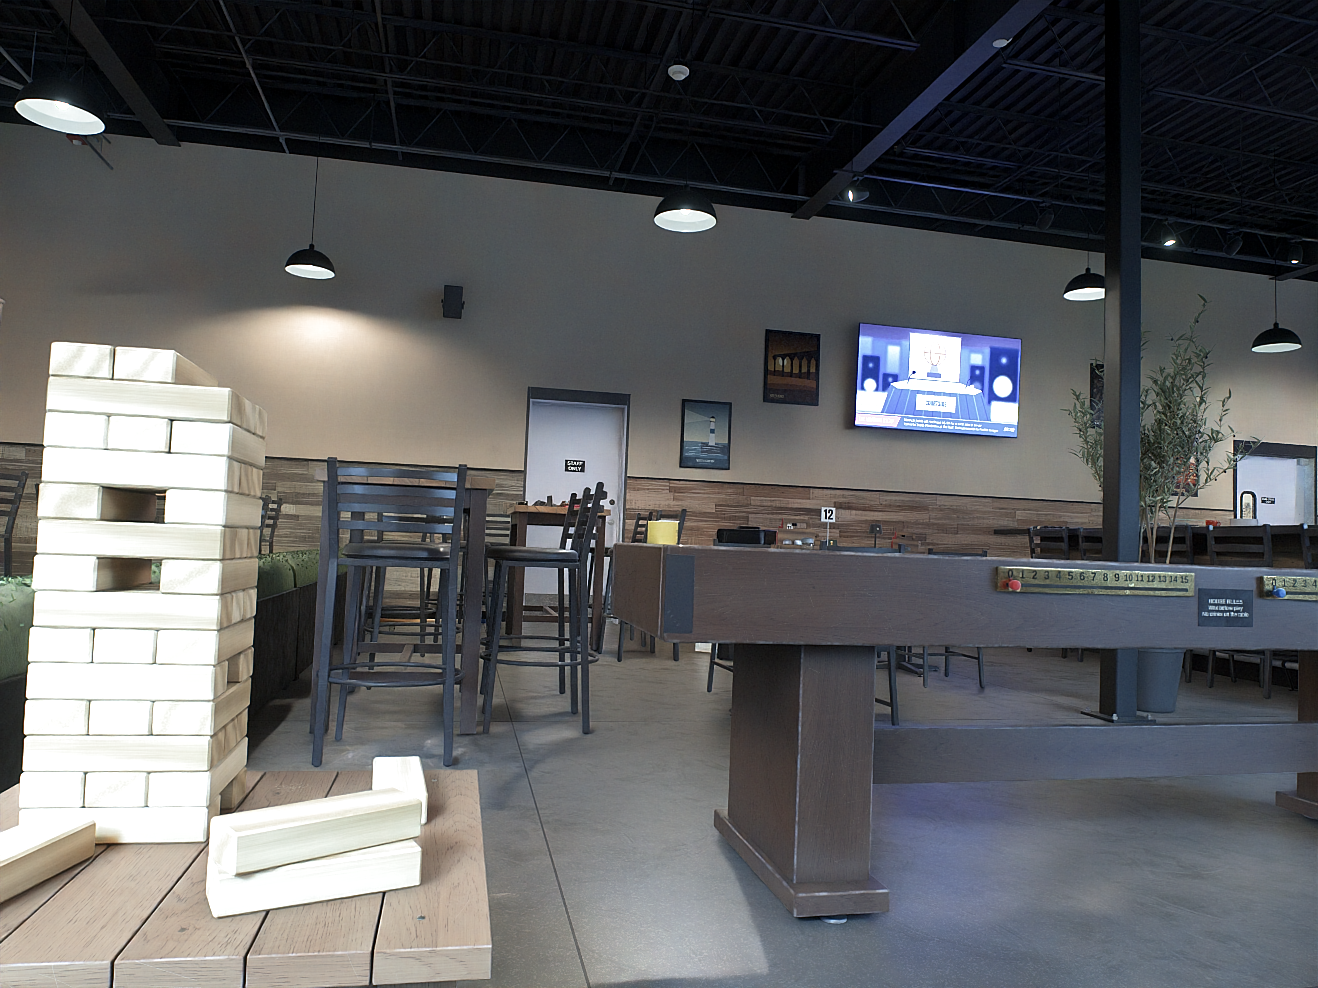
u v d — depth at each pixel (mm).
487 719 3688
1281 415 10697
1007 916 1996
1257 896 2155
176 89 8091
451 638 3165
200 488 1028
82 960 725
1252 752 2491
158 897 858
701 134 8913
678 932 1856
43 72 8005
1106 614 2056
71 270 7987
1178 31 6778
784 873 2009
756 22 6129
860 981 1669
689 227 6068
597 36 7246
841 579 1923
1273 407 10677
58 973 718
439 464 8596
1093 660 7228
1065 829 2660
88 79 8083
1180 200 9374
